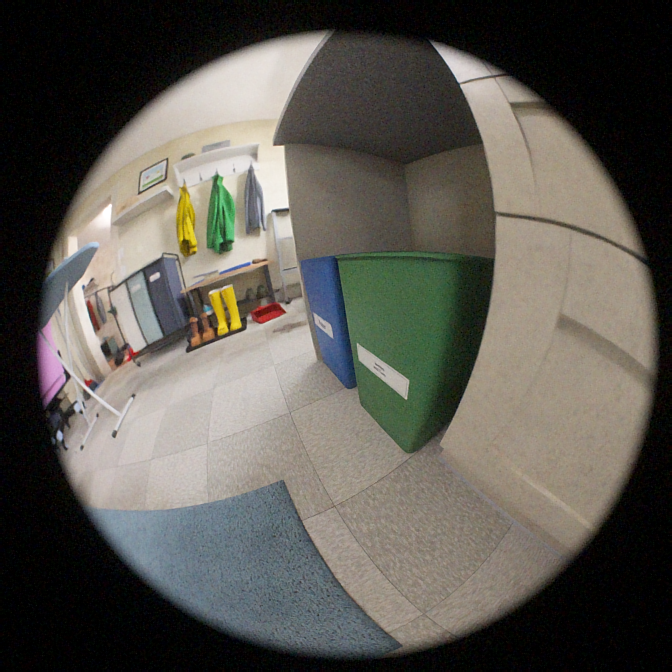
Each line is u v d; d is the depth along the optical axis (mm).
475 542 121
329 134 301
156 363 881
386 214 618
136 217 521
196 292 1313
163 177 499
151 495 148
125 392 537
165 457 282
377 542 179
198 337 1048
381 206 591
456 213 483
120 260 580
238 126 616
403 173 555
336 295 395
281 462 346
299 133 270
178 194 739
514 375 102
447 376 220
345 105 164
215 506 210
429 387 220
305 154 362
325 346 597
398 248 720
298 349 828
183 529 120
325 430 429
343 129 279
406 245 735
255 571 102
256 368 716
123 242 527
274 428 439
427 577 92
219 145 602
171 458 288
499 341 111
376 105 161
